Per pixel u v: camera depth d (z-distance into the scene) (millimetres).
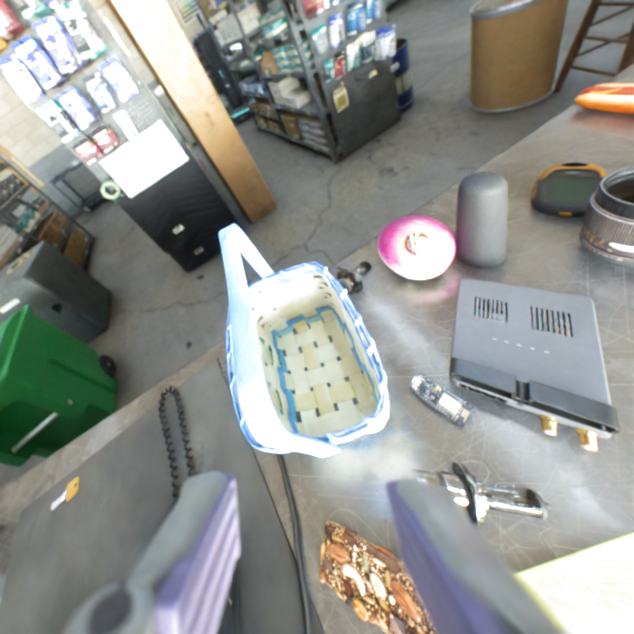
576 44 1555
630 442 217
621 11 1453
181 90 1757
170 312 2082
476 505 209
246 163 2107
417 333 341
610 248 282
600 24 1994
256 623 243
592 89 432
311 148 2796
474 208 304
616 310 272
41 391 1339
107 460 422
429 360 316
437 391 287
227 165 2064
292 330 415
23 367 1311
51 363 1511
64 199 5319
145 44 1598
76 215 5529
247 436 258
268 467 320
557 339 261
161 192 1842
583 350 248
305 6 1733
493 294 311
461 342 295
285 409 325
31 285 1913
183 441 380
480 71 1822
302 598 237
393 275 409
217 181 3365
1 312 1940
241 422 268
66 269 2313
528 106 1783
